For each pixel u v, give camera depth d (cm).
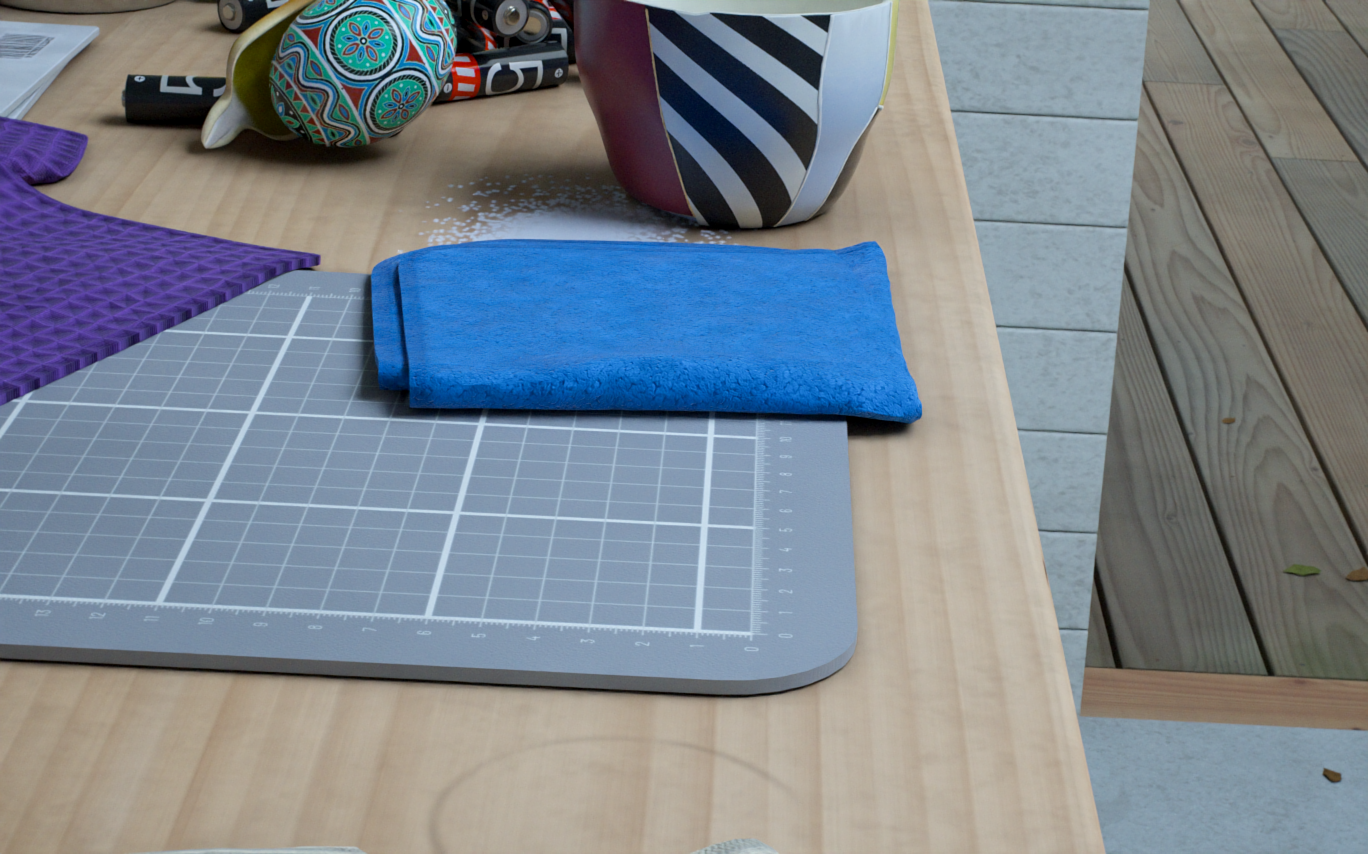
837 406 63.4
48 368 63.8
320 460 60.1
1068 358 245.3
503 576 55.0
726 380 63.2
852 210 80.2
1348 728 259.6
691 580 55.2
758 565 56.0
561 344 65.4
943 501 60.5
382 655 51.5
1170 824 241.0
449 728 49.8
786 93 75.0
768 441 62.3
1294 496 311.5
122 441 60.6
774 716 50.8
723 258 72.3
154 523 56.6
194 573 54.5
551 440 61.8
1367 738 257.6
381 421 62.4
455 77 88.5
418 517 57.5
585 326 66.7
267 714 50.0
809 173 77.0
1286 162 440.0
